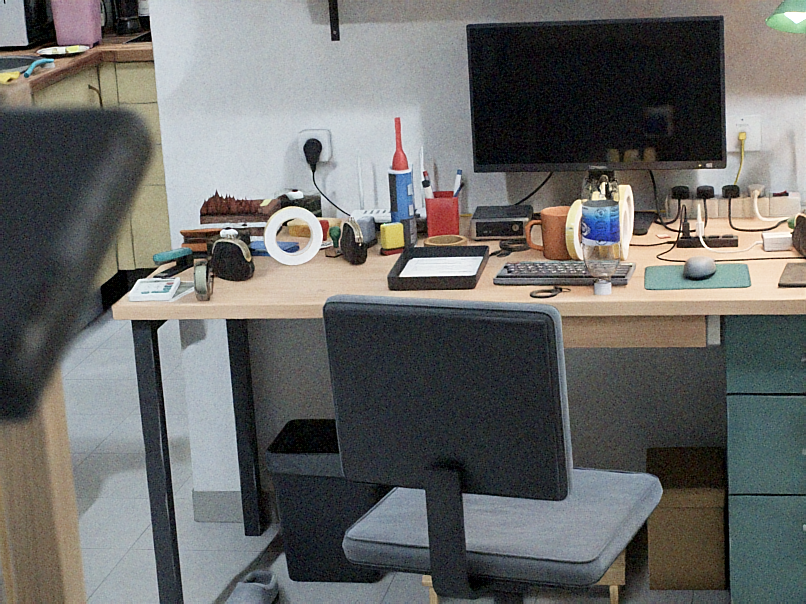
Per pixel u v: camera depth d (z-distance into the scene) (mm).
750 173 4303
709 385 4447
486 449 3195
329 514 4310
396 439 3255
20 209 554
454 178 4433
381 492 4318
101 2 6872
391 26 4368
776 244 3939
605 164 4193
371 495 4278
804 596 3776
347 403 3266
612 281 3762
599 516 3407
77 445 5397
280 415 4667
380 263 4053
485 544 3325
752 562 3777
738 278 3749
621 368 4476
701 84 4102
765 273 3784
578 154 4200
